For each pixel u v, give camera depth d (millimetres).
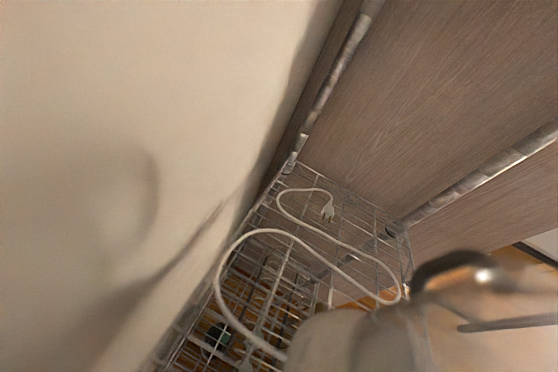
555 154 321
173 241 196
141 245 142
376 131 399
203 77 107
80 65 56
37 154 58
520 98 297
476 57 288
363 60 337
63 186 70
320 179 521
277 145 502
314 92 396
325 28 302
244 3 105
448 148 371
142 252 149
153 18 67
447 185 412
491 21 263
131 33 64
